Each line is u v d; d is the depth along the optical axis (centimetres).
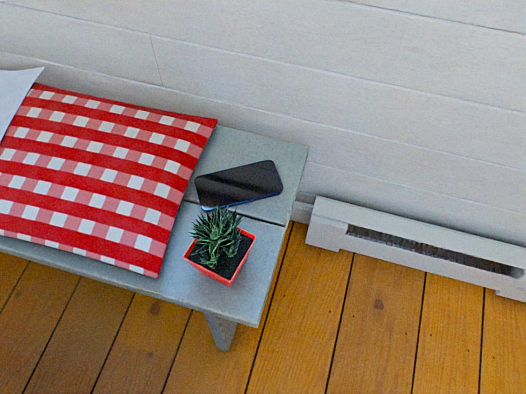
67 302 116.0
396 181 99.6
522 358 108.7
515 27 61.7
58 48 94.2
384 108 81.8
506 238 106.1
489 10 60.8
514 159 83.2
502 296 116.1
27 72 91.9
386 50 71.0
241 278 71.9
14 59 102.2
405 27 66.6
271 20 72.5
